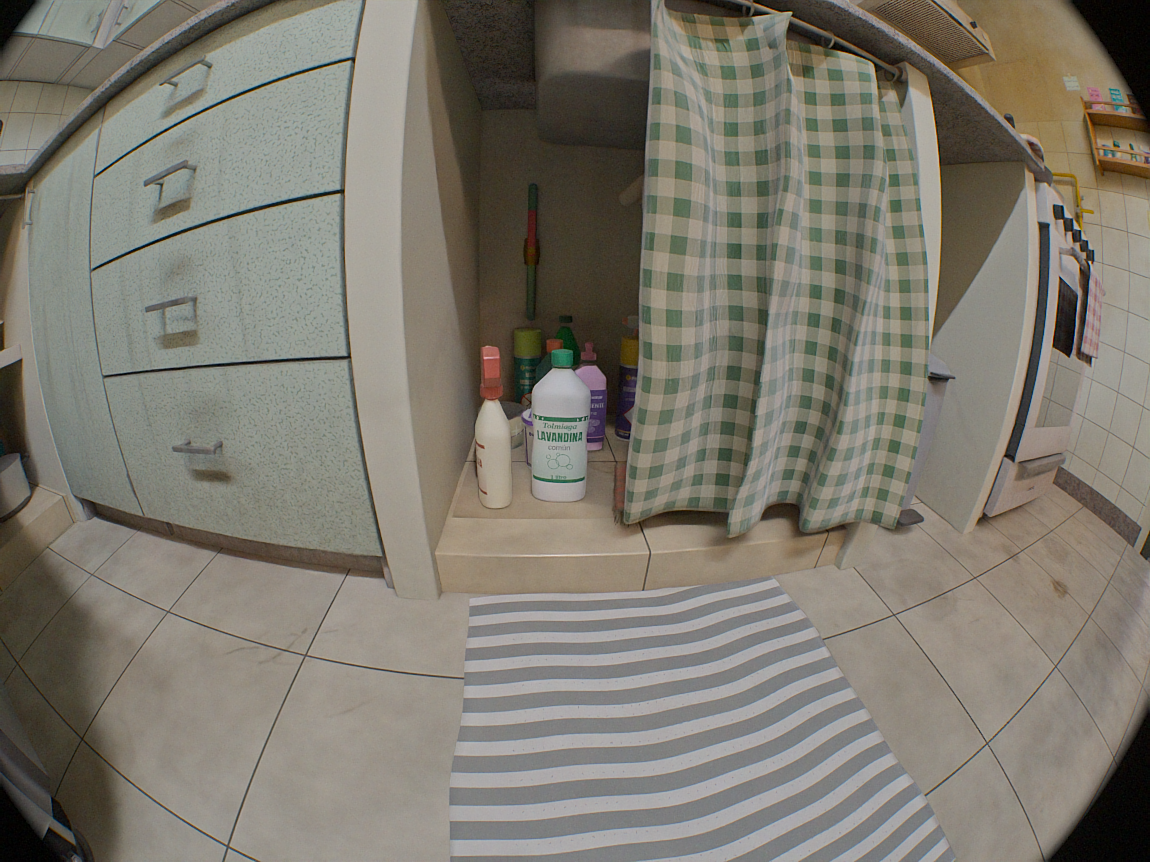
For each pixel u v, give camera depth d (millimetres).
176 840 104
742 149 393
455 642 482
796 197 350
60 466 453
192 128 294
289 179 344
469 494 698
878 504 498
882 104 335
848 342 427
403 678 416
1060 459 499
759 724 342
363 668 420
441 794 278
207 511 491
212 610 442
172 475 467
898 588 509
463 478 751
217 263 368
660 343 432
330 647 441
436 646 472
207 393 425
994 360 523
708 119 371
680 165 348
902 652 383
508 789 290
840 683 366
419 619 515
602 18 352
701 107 348
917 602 465
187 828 128
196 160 313
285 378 426
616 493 638
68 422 419
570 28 359
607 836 239
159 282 364
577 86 429
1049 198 291
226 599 472
